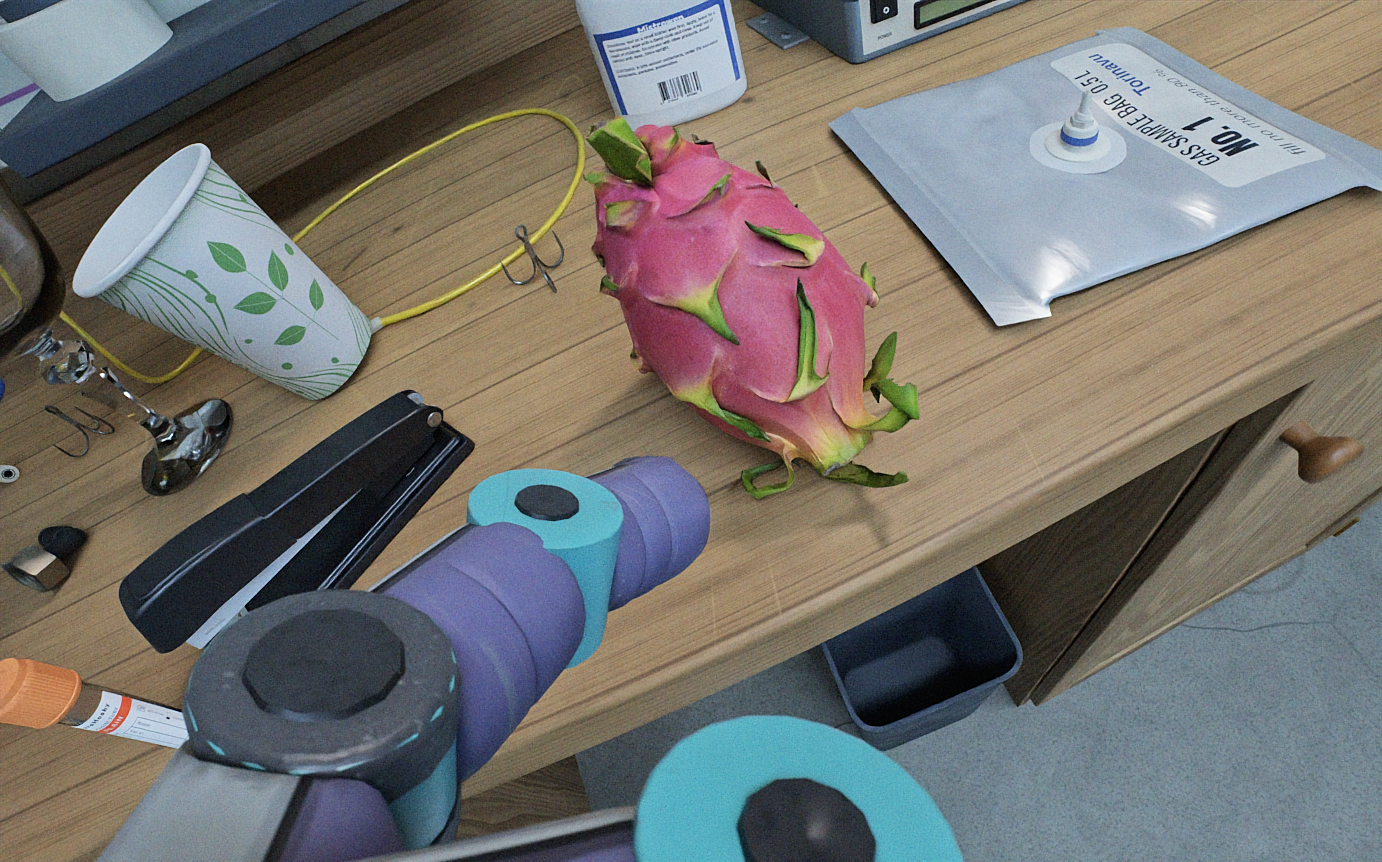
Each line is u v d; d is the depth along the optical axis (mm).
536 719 202
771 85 376
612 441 255
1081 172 265
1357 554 904
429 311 335
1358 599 872
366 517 255
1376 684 813
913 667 1004
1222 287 222
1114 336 223
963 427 220
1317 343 202
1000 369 228
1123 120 275
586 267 320
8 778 242
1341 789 764
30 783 237
